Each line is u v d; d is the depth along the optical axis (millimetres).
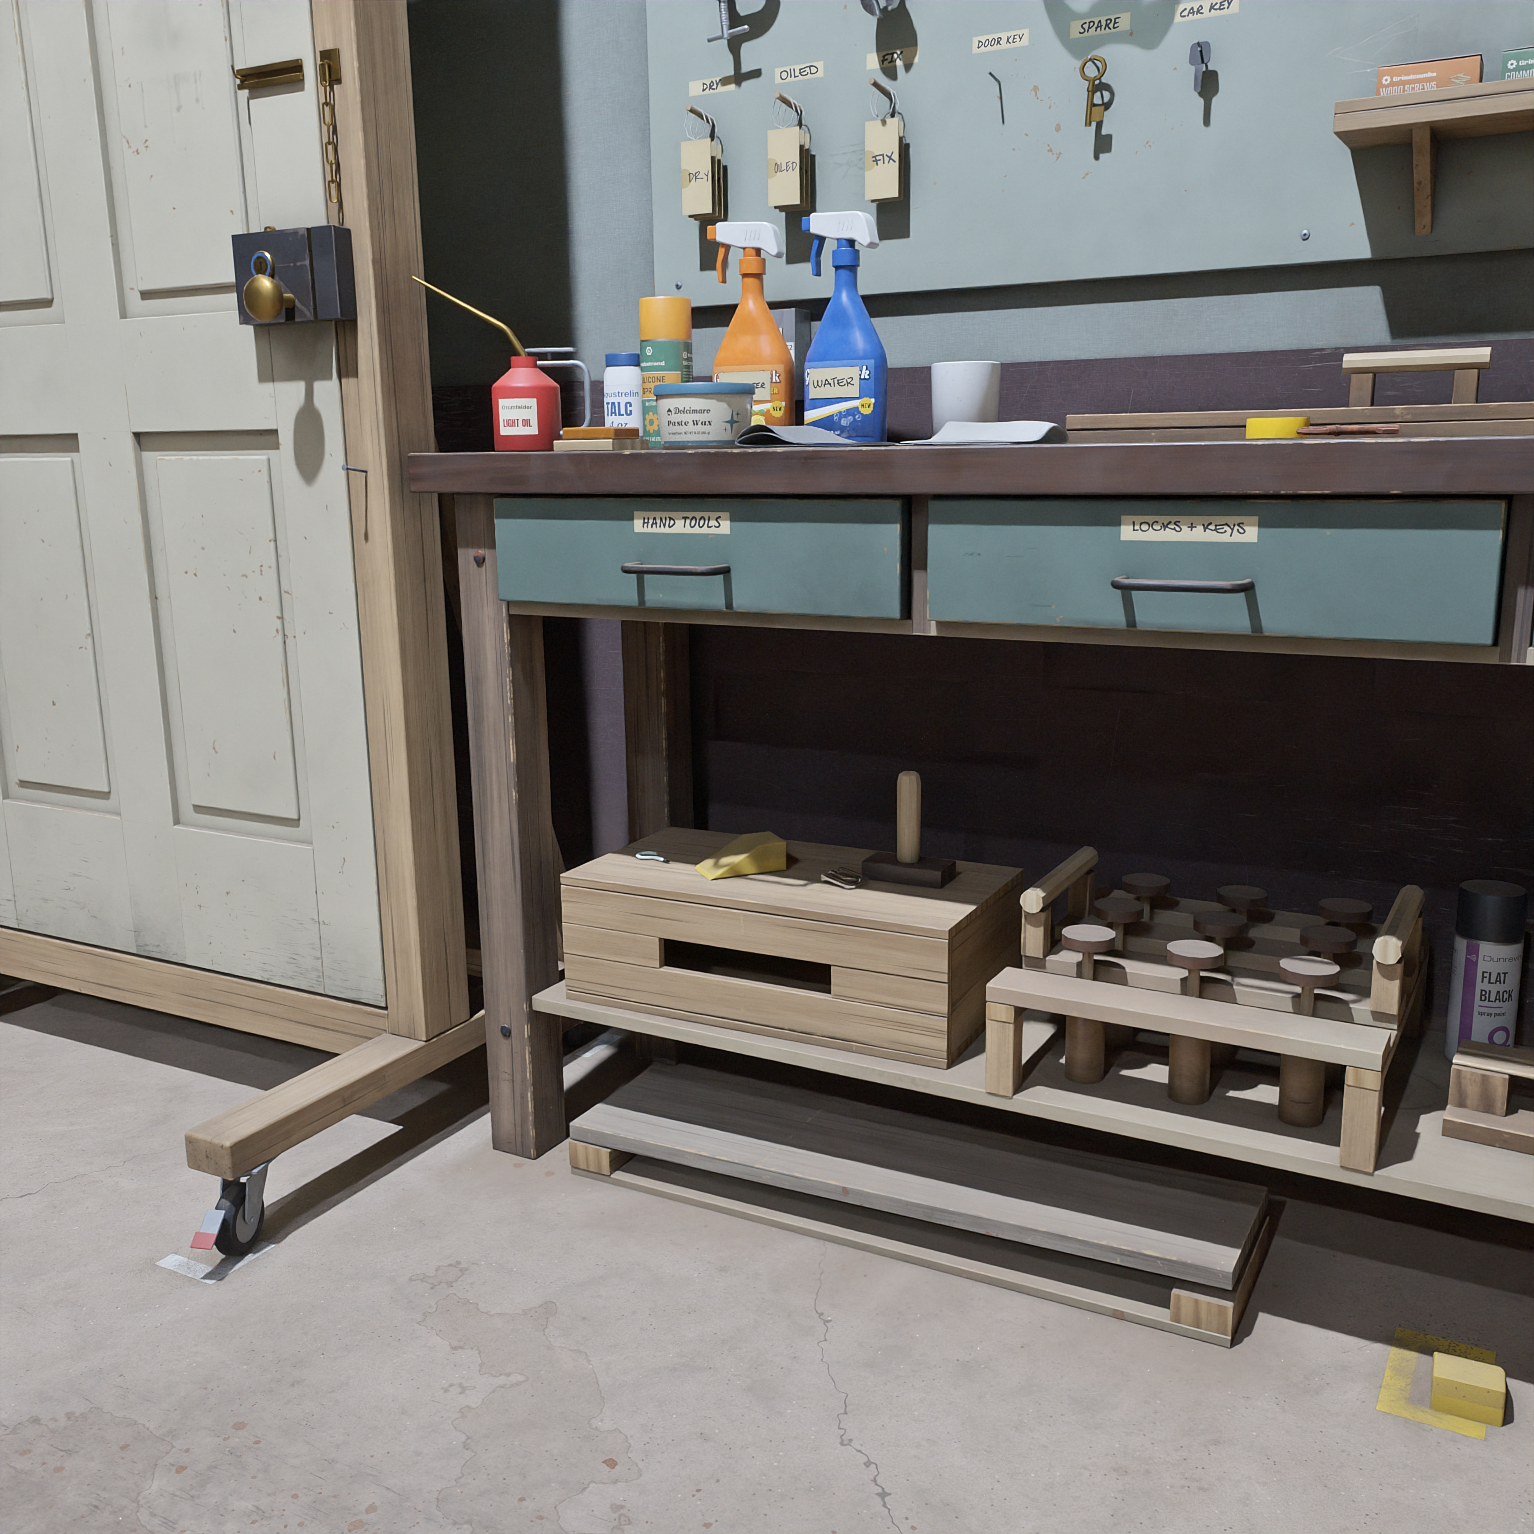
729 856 1799
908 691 2006
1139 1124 1486
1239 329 1718
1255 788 1805
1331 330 1671
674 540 1589
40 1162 1912
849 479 1460
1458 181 1568
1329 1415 1380
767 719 2123
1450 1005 1614
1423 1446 1338
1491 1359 1461
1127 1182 1653
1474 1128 1432
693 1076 1973
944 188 1836
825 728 2080
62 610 2071
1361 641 1291
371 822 1859
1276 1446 1339
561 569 1669
